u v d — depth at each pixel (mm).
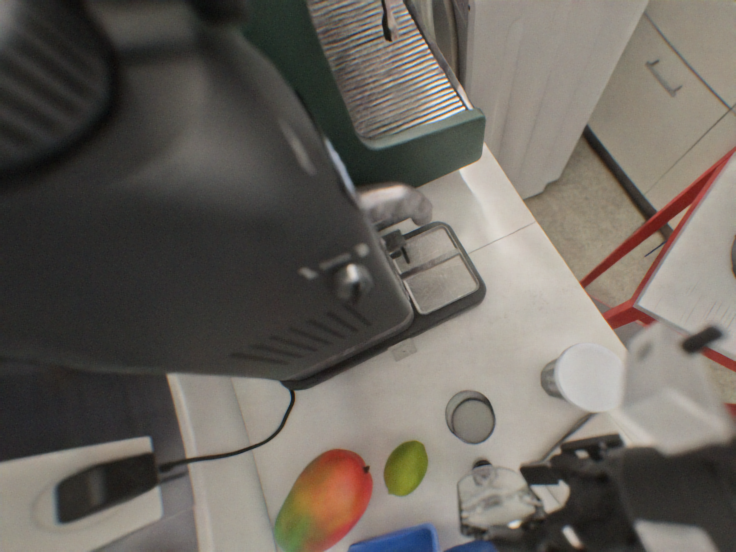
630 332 1145
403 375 439
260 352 268
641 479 162
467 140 445
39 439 258
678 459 158
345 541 382
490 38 828
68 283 141
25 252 129
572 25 898
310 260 186
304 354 323
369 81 454
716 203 555
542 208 1597
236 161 137
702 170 1235
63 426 271
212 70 136
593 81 1097
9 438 248
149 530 287
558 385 334
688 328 491
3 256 128
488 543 337
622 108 1414
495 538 222
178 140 125
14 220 120
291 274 190
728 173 571
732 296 506
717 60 1097
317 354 342
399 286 322
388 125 461
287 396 431
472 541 344
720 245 532
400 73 459
